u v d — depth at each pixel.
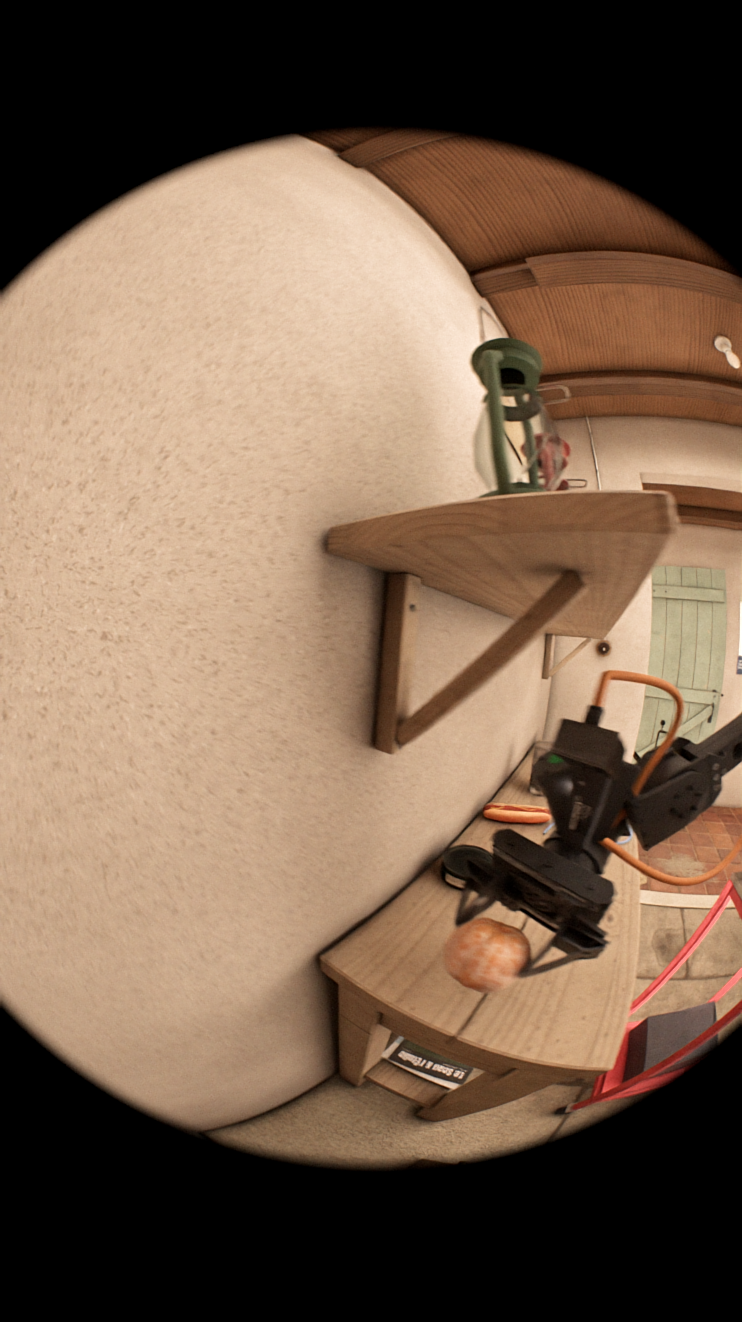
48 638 0.094
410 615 0.283
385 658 0.287
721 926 0.412
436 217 0.269
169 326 0.096
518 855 0.189
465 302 0.446
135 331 0.081
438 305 0.343
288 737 0.219
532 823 0.552
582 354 0.727
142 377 0.100
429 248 0.311
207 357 0.126
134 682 0.134
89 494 0.100
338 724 0.259
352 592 0.260
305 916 0.238
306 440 0.203
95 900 0.095
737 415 0.493
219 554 0.167
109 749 0.121
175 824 0.150
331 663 0.248
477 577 0.264
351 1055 0.247
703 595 1.621
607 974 0.160
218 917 0.165
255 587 0.190
